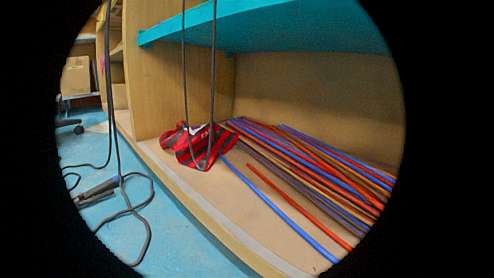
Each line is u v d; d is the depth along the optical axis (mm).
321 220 248
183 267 267
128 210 367
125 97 909
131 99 459
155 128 542
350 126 492
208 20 215
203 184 333
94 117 1141
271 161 409
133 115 475
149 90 495
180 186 321
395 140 399
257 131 516
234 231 229
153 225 353
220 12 197
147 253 283
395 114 390
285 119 654
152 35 347
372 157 457
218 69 695
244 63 738
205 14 217
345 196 254
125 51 416
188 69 583
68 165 506
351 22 213
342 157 351
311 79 552
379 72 403
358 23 209
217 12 201
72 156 587
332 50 463
